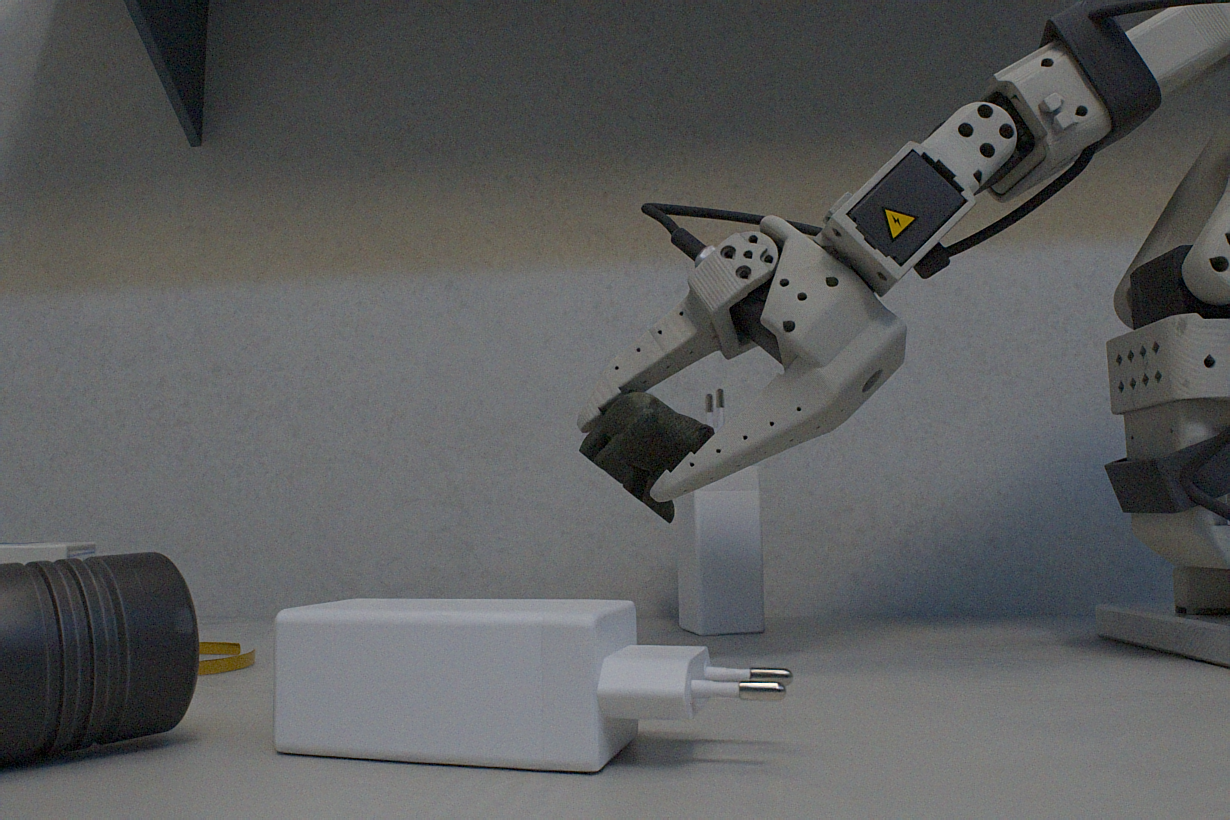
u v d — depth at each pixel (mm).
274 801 175
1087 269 512
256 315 571
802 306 311
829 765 197
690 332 334
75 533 570
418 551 541
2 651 190
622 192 550
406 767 200
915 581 504
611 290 544
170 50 556
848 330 311
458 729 199
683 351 339
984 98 328
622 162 552
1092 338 507
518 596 531
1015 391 509
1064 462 502
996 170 317
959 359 515
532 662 197
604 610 204
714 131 547
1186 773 183
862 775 188
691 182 546
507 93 567
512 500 538
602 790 181
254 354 568
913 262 302
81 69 607
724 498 435
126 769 199
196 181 587
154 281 582
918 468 511
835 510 514
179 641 214
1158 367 318
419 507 544
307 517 552
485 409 546
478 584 535
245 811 169
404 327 558
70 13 613
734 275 322
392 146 572
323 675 209
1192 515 306
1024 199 520
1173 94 357
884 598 505
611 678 195
